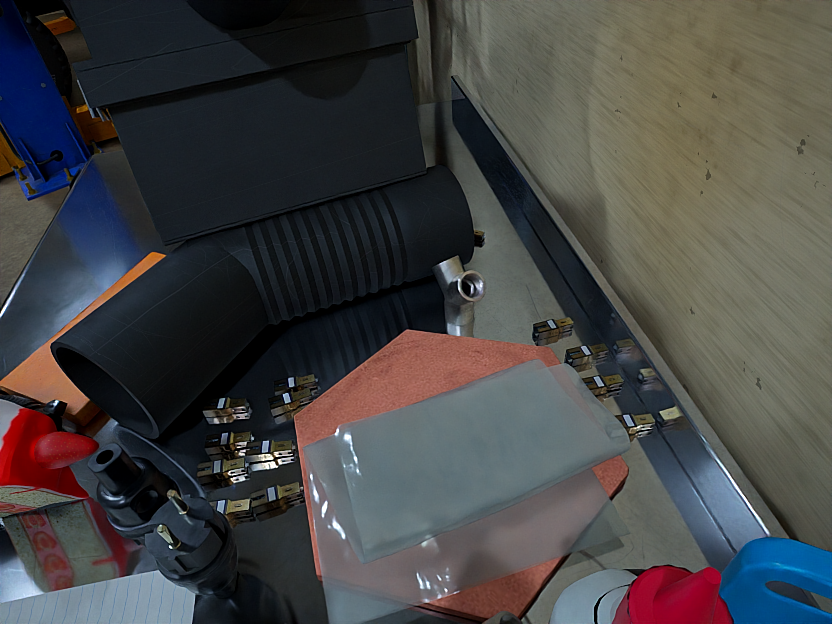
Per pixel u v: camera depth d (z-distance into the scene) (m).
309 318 0.509
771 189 0.312
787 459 0.337
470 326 0.484
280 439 0.410
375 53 0.436
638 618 0.159
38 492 0.342
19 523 0.373
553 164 0.632
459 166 0.705
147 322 0.379
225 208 0.438
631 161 0.460
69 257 0.618
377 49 0.430
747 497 0.307
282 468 0.391
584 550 0.332
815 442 0.312
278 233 0.446
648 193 0.443
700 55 0.350
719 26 0.329
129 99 0.381
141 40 0.381
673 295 0.433
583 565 0.325
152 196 0.417
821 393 0.302
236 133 0.422
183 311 0.395
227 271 0.425
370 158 0.464
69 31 5.218
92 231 0.657
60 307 0.551
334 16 0.407
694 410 0.354
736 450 0.387
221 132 0.418
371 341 0.480
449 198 0.477
